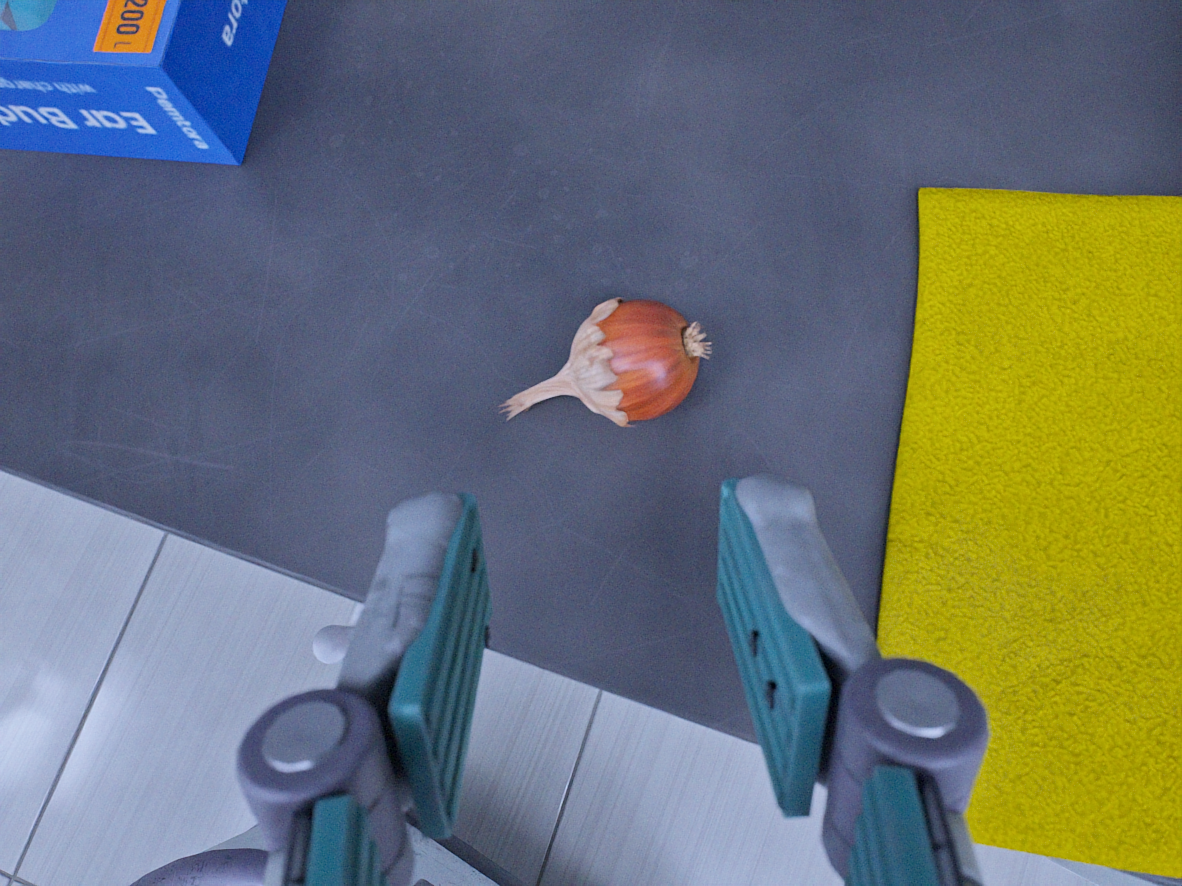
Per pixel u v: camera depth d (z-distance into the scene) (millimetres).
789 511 114
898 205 207
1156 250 196
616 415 182
